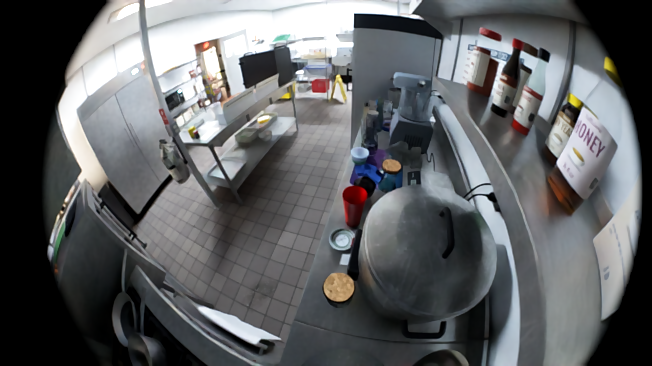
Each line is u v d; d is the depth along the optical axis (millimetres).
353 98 1772
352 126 2023
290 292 1303
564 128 118
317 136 2852
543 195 120
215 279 1308
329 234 693
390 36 1216
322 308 504
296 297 1277
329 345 421
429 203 431
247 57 1817
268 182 2154
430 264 324
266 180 2178
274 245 1592
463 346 366
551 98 219
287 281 1366
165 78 1926
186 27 1744
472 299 273
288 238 1647
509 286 337
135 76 1002
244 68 1944
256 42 3810
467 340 411
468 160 789
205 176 1891
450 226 335
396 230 383
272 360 522
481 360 259
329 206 1905
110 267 313
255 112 1841
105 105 684
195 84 2443
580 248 67
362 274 419
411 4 2815
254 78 2048
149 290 424
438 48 1165
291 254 1537
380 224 406
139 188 1572
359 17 1138
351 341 430
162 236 1536
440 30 905
